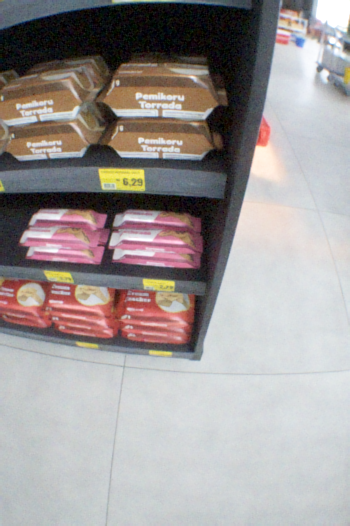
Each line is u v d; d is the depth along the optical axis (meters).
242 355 0.970
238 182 0.349
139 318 0.725
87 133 0.389
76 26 0.498
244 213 1.381
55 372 0.911
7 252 0.659
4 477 0.651
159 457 0.759
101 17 0.483
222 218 0.445
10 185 0.430
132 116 0.364
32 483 0.659
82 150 0.401
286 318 1.055
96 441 0.780
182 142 0.381
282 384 0.903
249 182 1.529
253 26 0.210
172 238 0.572
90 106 0.417
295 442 0.775
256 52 0.213
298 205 1.437
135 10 0.471
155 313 0.724
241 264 1.201
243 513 0.632
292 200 1.458
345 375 0.907
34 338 0.889
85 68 0.359
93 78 0.373
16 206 0.760
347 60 2.676
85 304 0.731
